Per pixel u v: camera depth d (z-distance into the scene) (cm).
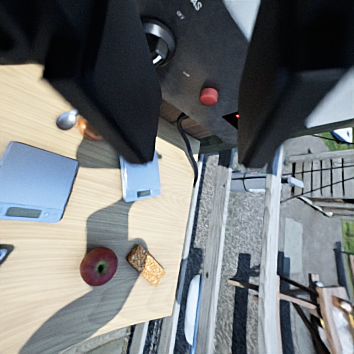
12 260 35.0
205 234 198.3
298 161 352.7
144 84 5.6
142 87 5.5
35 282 36.8
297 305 230.9
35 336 37.3
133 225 50.1
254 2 15.3
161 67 22.2
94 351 124.3
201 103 27.2
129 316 48.1
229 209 229.9
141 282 50.8
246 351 231.7
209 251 102.8
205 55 19.7
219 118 30.0
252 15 16.0
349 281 603.7
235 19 16.4
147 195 52.3
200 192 197.3
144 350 145.9
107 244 45.4
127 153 5.6
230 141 36.8
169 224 58.1
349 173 315.5
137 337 120.4
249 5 15.4
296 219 376.7
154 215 54.6
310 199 388.4
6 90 35.9
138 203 51.4
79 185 42.2
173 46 18.4
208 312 93.6
